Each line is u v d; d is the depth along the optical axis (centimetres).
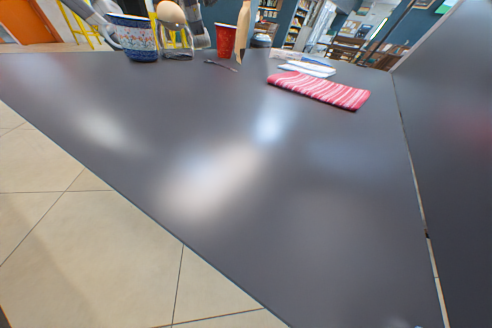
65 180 79.7
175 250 63.1
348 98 36.0
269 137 20.7
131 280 54.6
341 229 12.1
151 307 50.4
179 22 39.3
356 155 20.3
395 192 16.1
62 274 53.4
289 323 7.9
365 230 12.4
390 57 301.0
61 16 265.1
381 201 14.9
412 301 9.3
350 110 32.6
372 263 10.6
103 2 52.5
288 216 12.4
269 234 11.1
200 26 68.0
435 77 34.0
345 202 14.2
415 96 35.8
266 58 69.0
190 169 14.7
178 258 61.2
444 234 11.8
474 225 10.8
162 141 17.2
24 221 63.6
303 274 9.6
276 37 493.0
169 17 37.8
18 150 89.8
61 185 77.4
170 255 61.6
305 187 14.9
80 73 28.3
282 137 21.1
